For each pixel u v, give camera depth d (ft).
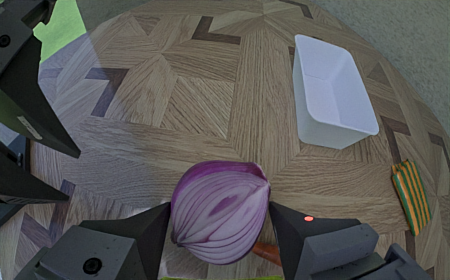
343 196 0.741
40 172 0.669
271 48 1.233
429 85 1.182
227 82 1.031
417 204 0.638
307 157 0.832
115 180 0.714
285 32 1.374
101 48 1.178
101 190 0.684
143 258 0.234
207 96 0.971
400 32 1.264
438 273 0.459
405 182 0.704
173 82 1.010
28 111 0.181
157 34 1.258
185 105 0.934
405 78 1.432
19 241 0.461
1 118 0.167
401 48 1.335
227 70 1.081
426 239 0.590
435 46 0.961
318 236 0.227
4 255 0.381
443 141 0.978
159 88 0.983
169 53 1.141
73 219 0.599
